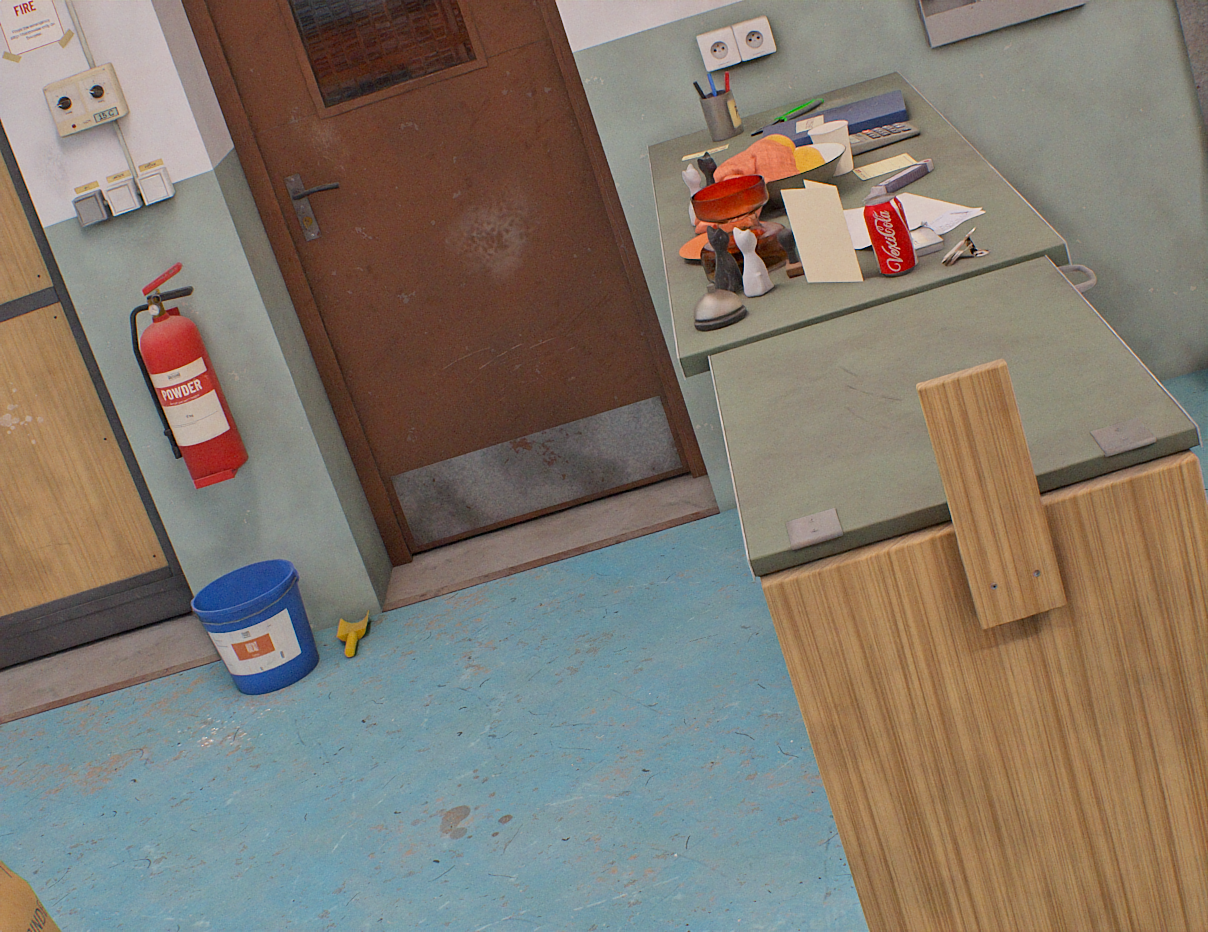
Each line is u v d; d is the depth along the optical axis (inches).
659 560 189.85
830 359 110.73
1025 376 99.03
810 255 123.50
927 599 88.44
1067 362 99.04
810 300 120.99
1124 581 88.38
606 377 204.49
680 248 142.70
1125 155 184.59
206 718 187.67
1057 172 185.06
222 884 155.41
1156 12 179.84
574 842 145.28
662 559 189.86
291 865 155.01
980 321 108.96
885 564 87.79
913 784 91.73
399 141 195.37
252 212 193.83
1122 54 181.19
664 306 188.85
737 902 131.30
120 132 181.03
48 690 207.65
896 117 159.22
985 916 94.42
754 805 142.38
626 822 145.71
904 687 89.95
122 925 153.82
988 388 83.50
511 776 158.00
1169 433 87.03
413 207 197.76
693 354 118.28
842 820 92.31
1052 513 87.13
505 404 205.25
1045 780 91.85
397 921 142.22
